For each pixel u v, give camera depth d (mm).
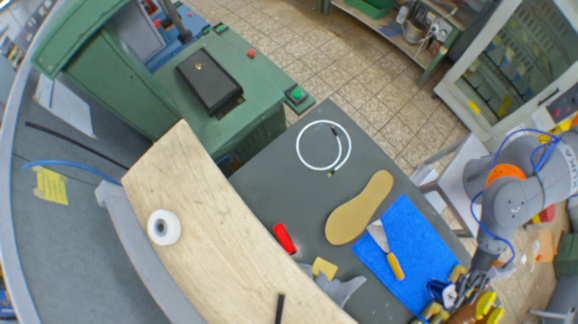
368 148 675
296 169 656
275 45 1933
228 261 249
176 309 193
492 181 336
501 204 281
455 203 798
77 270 201
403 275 523
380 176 640
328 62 1861
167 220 242
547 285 1018
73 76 306
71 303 138
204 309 226
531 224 1241
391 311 517
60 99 369
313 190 637
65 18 159
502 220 277
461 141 990
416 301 517
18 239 88
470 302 347
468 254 556
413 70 1859
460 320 434
